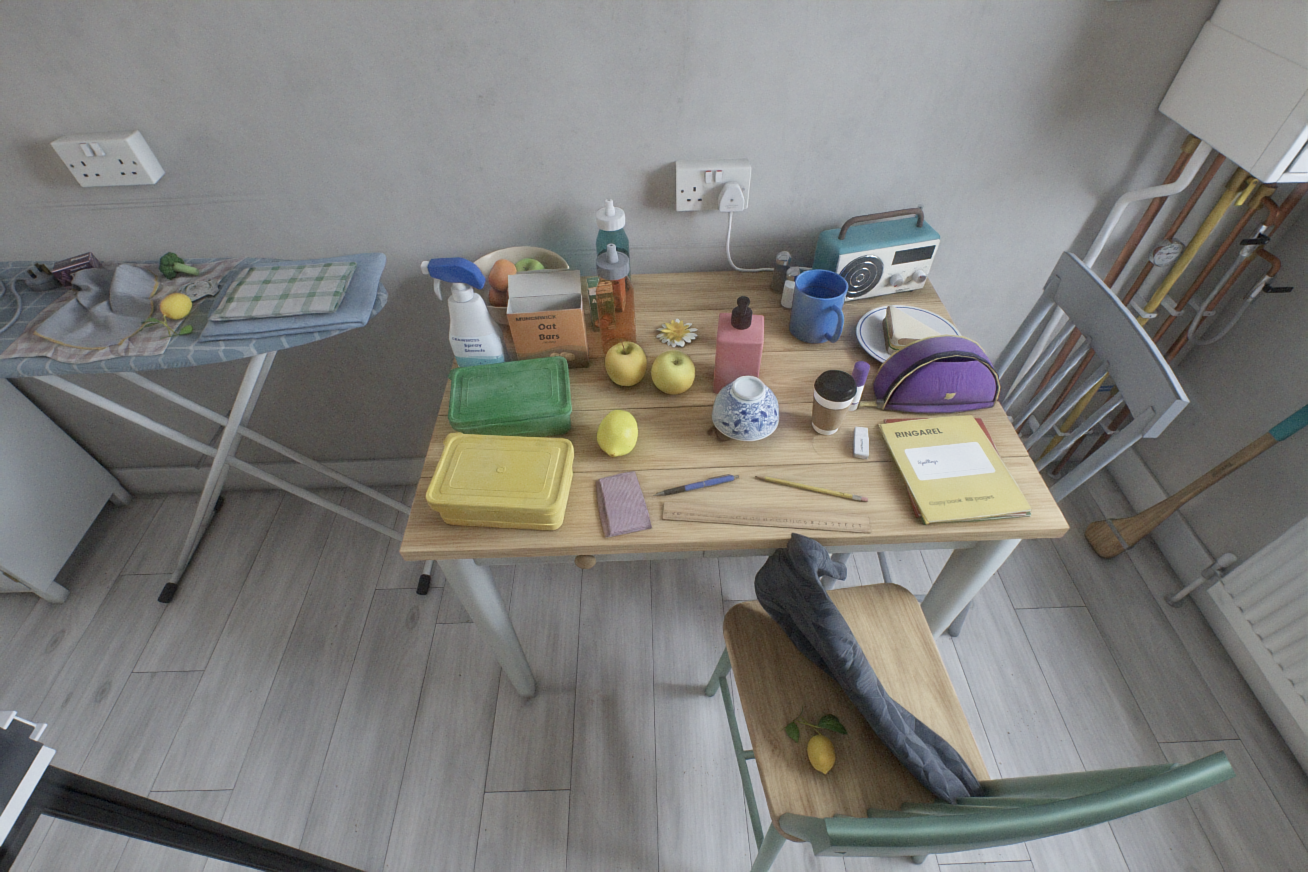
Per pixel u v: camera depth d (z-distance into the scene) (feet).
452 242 4.330
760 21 3.363
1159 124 3.823
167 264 3.862
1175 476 5.463
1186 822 4.188
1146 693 4.767
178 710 4.880
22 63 3.410
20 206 4.038
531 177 3.992
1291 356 4.415
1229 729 4.574
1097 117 3.785
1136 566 5.501
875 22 3.378
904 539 2.992
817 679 3.467
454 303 3.447
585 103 3.661
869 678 2.955
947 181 4.078
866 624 3.675
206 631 5.325
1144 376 3.183
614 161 3.927
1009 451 3.280
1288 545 4.158
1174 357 4.991
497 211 4.163
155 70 3.460
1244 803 4.251
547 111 3.689
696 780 4.458
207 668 5.104
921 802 3.047
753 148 3.886
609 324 4.017
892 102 3.696
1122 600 5.288
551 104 3.660
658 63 3.508
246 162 3.868
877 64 3.537
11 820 1.807
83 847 4.261
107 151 3.656
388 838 4.263
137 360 3.436
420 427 5.763
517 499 2.884
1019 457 3.251
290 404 5.493
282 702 4.904
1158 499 5.600
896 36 3.431
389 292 4.629
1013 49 3.492
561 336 3.616
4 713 1.970
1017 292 4.768
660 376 3.495
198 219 4.146
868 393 3.600
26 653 5.226
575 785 4.457
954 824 1.810
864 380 3.335
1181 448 5.389
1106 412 3.454
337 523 6.050
